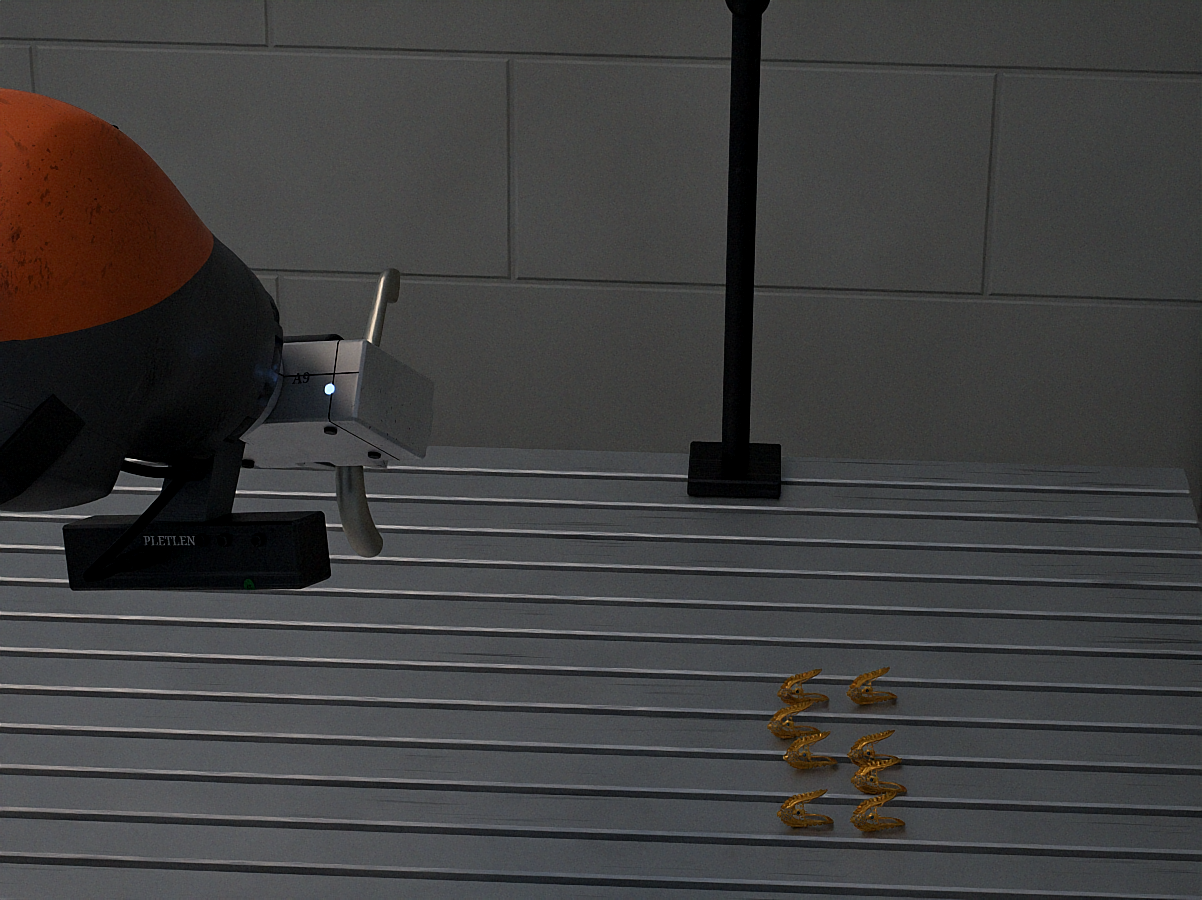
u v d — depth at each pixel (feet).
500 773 5.519
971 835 5.342
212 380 4.247
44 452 3.976
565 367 8.846
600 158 8.565
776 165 8.536
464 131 8.561
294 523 4.335
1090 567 6.252
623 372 8.839
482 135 8.562
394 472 6.663
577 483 6.589
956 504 6.509
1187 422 8.776
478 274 8.742
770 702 5.753
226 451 4.477
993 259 8.607
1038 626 6.026
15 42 8.546
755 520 6.435
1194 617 6.067
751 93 6.219
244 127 8.604
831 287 8.679
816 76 8.417
